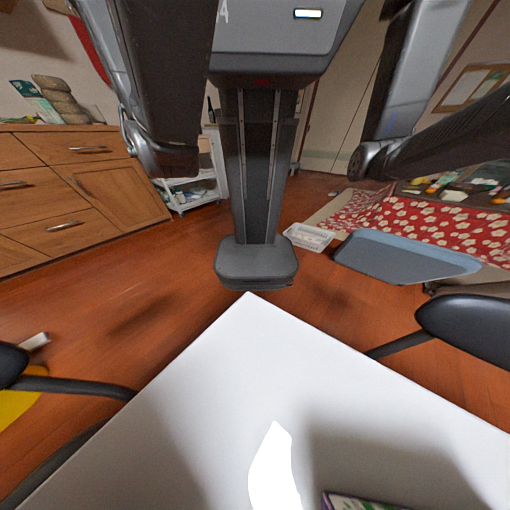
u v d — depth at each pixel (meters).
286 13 0.186
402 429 0.090
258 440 0.086
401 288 0.908
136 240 1.258
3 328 0.707
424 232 1.235
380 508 0.068
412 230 1.269
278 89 0.340
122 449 0.084
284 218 1.590
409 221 1.265
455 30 0.191
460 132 0.142
